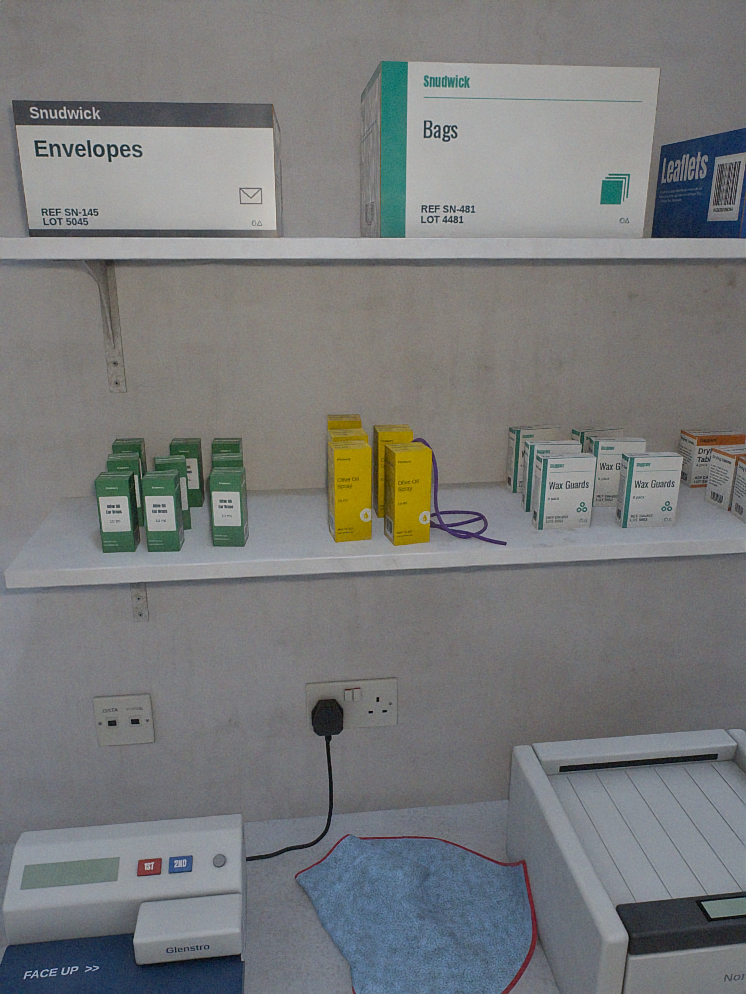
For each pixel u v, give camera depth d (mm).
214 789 1273
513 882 1142
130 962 983
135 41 928
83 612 1148
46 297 1005
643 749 1141
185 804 1276
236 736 1247
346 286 1047
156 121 744
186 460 1027
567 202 814
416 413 1115
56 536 946
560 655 1274
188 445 1021
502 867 1179
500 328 1091
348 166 1000
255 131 753
